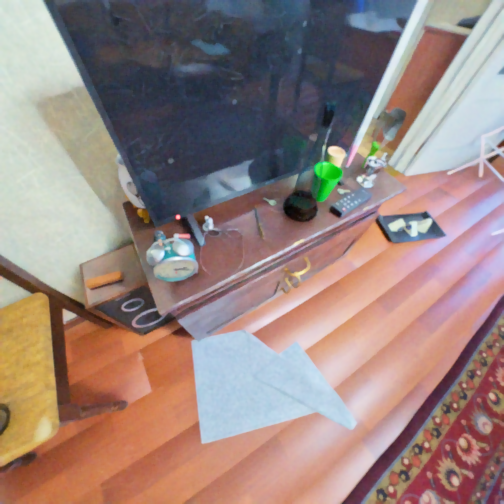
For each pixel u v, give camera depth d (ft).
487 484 2.394
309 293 3.832
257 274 2.315
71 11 0.733
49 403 1.612
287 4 1.056
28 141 1.469
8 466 2.135
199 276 1.738
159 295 1.638
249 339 3.324
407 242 4.528
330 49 1.366
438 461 2.522
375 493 2.363
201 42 1.008
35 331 1.890
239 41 1.084
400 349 3.312
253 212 2.141
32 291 2.107
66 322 3.247
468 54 3.809
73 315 3.239
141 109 1.099
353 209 2.204
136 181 1.399
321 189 2.079
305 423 2.771
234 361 3.181
